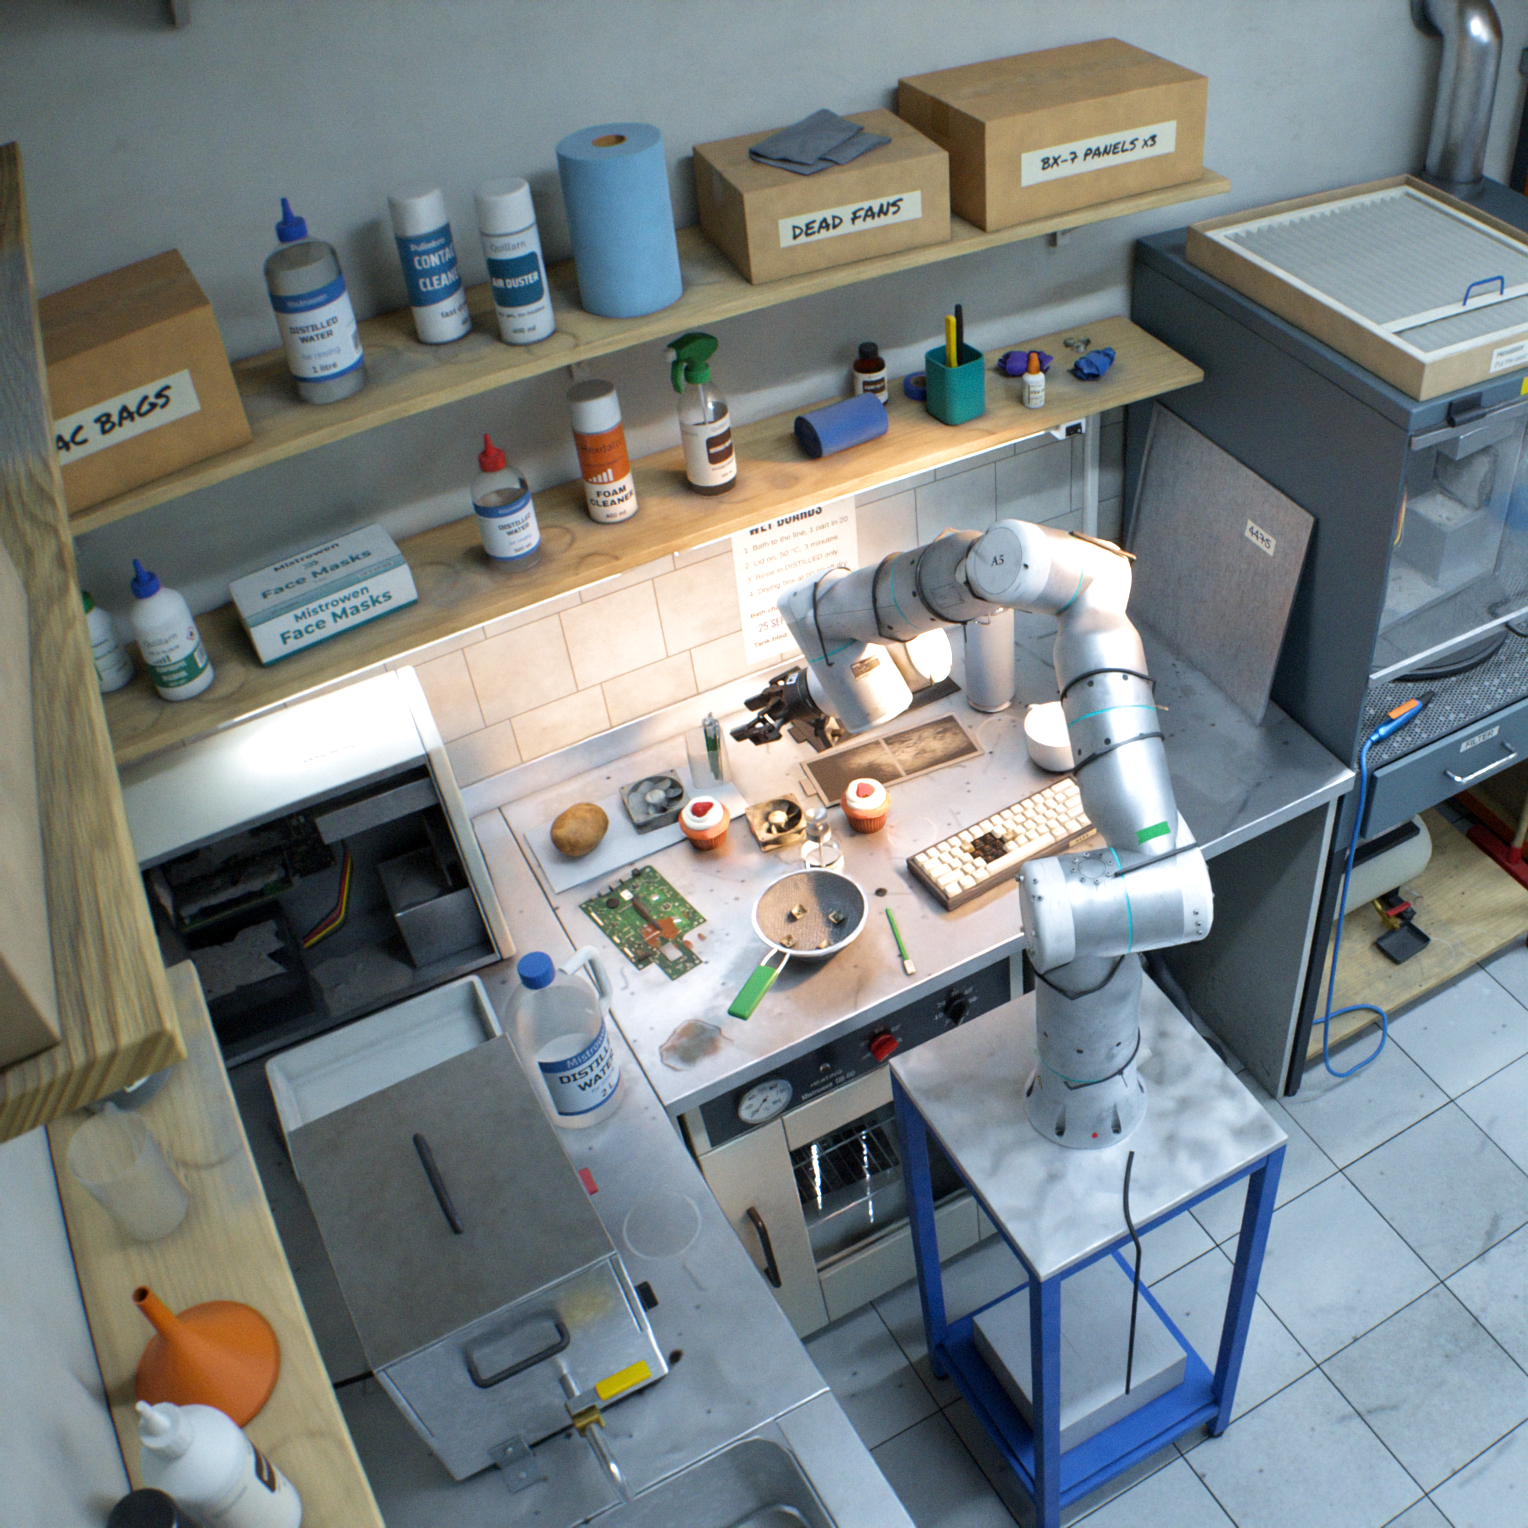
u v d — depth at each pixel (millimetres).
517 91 1708
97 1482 928
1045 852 2291
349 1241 1488
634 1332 1608
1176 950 3234
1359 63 2428
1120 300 2469
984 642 2425
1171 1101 2006
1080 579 1783
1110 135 1965
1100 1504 2526
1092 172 1987
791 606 1991
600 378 2023
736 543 2318
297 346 1562
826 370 2232
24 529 683
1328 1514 2525
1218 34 2239
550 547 1975
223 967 1961
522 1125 1601
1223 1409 2531
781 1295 2507
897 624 1912
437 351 1705
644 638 2325
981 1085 2011
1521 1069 3200
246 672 1783
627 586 2249
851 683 2030
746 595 2390
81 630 629
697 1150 2141
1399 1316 2793
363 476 1900
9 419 762
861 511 2423
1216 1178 1928
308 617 1788
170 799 1765
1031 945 1727
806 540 2393
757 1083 2116
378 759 1827
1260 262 2224
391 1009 1997
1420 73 2515
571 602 2206
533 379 1964
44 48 1345
